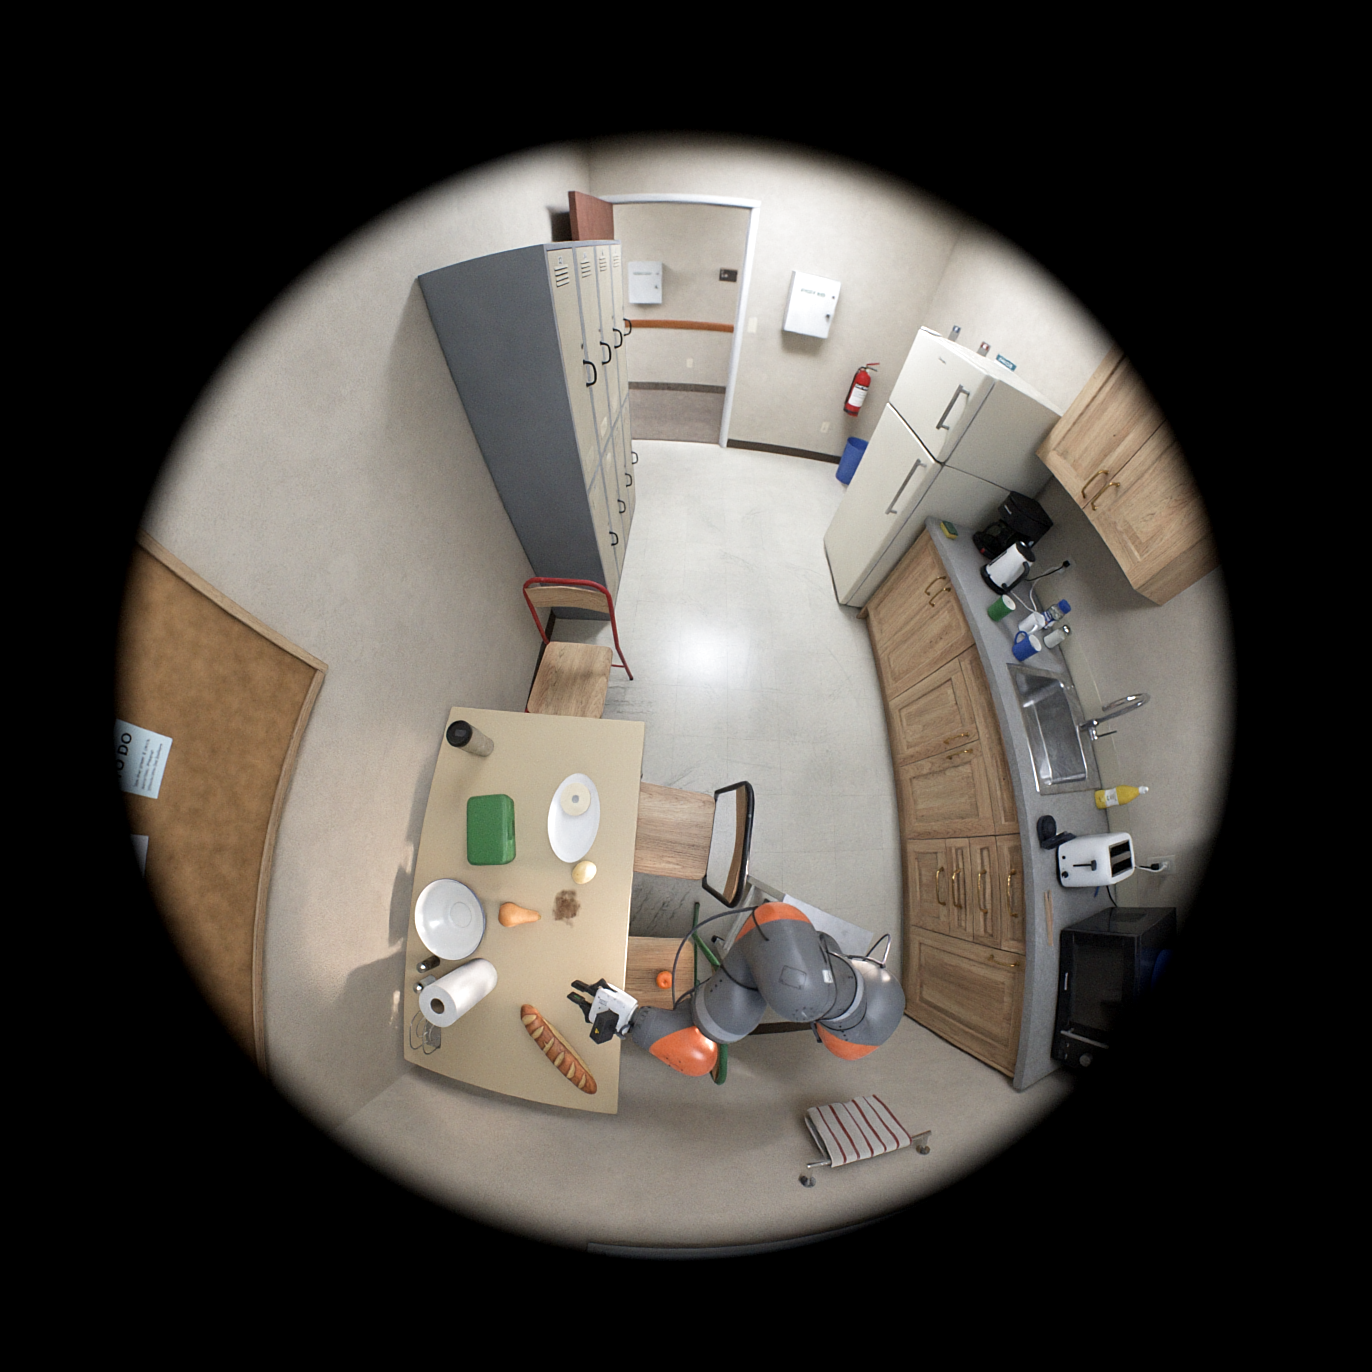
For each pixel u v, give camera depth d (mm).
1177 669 547
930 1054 801
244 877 336
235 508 305
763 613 2180
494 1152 421
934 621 1416
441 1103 533
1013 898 810
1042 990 572
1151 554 507
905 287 1380
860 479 1833
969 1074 615
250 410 263
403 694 858
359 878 651
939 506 1359
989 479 1142
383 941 690
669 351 3171
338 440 482
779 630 2131
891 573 1774
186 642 256
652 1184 404
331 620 584
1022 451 958
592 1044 698
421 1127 418
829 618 2190
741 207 1119
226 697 339
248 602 374
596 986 670
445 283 495
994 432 937
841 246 1239
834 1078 801
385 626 763
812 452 2954
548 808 965
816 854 1599
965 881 1052
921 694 1503
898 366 1986
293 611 480
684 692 1936
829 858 1591
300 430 382
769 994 419
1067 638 1057
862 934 954
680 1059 523
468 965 712
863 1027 496
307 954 440
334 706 612
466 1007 586
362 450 557
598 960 801
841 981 457
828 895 1516
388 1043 583
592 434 1197
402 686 852
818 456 2984
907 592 1629
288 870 449
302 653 500
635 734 1067
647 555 2353
